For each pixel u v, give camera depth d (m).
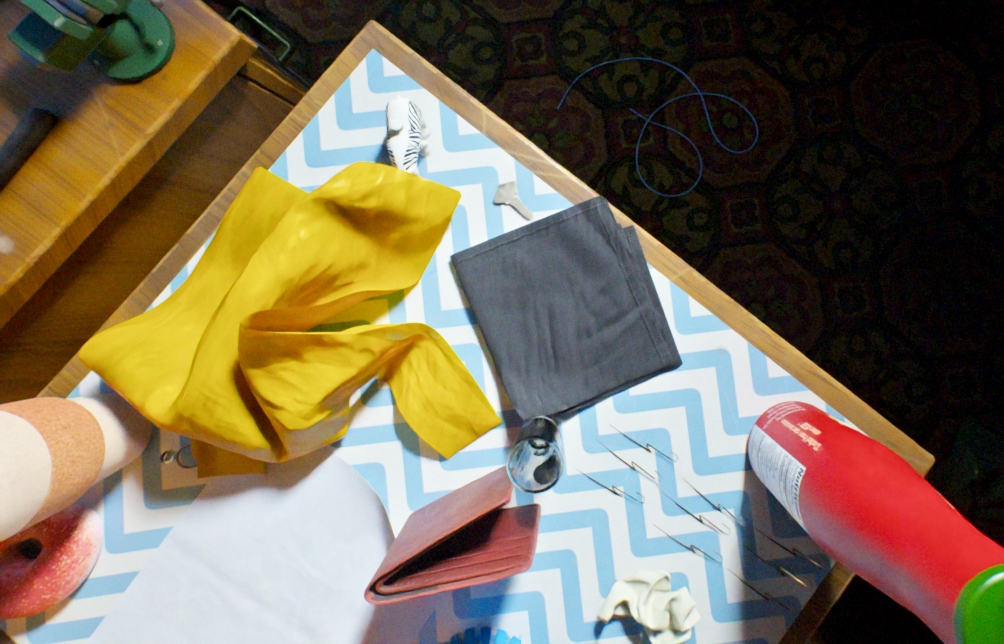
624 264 0.407
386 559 0.327
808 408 0.380
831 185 1.184
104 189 0.403
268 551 0.391
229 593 0.388
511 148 0.417
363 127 0.415
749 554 0.398
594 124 1.183
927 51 1.210
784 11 1.210
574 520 0.397
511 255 0.407
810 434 0.334
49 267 0.411
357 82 0.418
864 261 1.173
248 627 0.386
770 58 1.202
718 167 1.182
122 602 0.387
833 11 1.213
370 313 0.405
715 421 0.404
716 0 1.209
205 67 0.407
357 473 0.391
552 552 0.395
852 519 0.266
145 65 0.398
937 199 1.186
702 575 0.396
